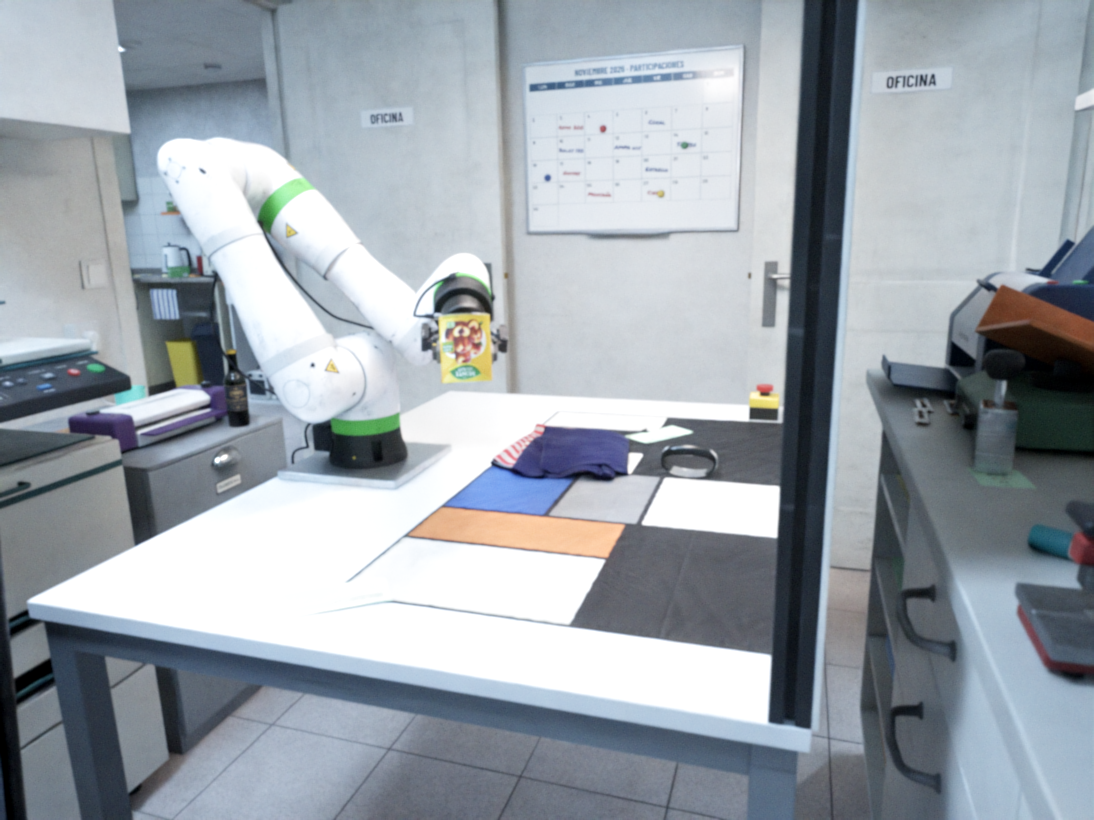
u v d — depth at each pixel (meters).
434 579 1.043
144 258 5.973
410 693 0.864
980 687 0.657
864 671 1.771
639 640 0.881
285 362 1.272
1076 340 0.964
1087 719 0.488
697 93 2.612
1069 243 1.411
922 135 2.352
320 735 1.891
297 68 2.949
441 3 2.701
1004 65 2.254
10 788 0.852
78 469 1.474
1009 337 1.130
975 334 1.311
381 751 1.828
